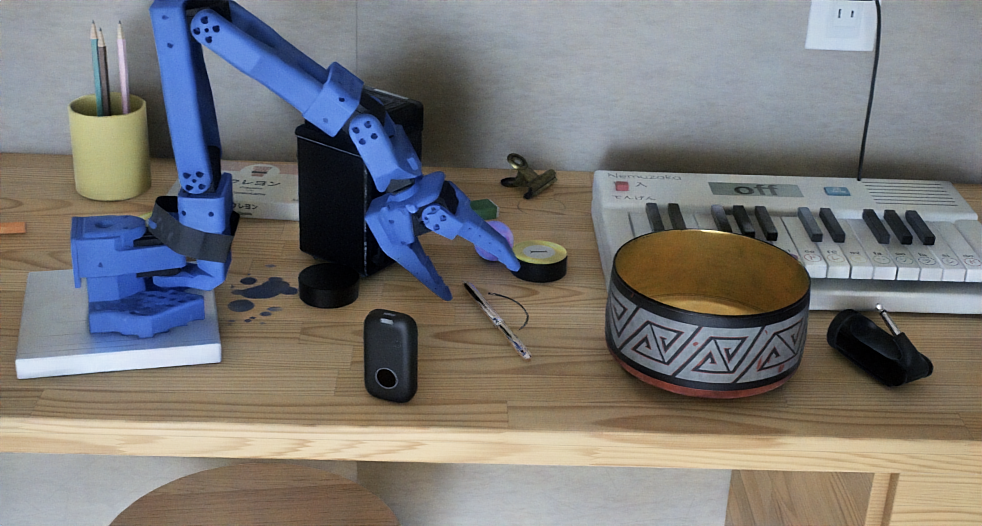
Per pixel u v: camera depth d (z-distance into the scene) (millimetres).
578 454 980
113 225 1049
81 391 992
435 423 975
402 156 1027
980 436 992
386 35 1361
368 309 1126
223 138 1403
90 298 1044
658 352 989
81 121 1267
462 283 1164
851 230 1214
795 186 1277
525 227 1289
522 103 1395
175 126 990
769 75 1389
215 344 1030
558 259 1187
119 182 1293
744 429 986
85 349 1014
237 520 1333
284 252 1217
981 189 1428
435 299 1148
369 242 1154
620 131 1410
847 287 1153
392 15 1352
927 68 1390
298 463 1575
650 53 1375
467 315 1125
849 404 1024
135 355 1016
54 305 1074
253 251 1216
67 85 1374
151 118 1392
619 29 1364
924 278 1149
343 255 1171
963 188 1428
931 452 987
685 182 1276
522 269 1184
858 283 1161
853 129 1416
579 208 1335
